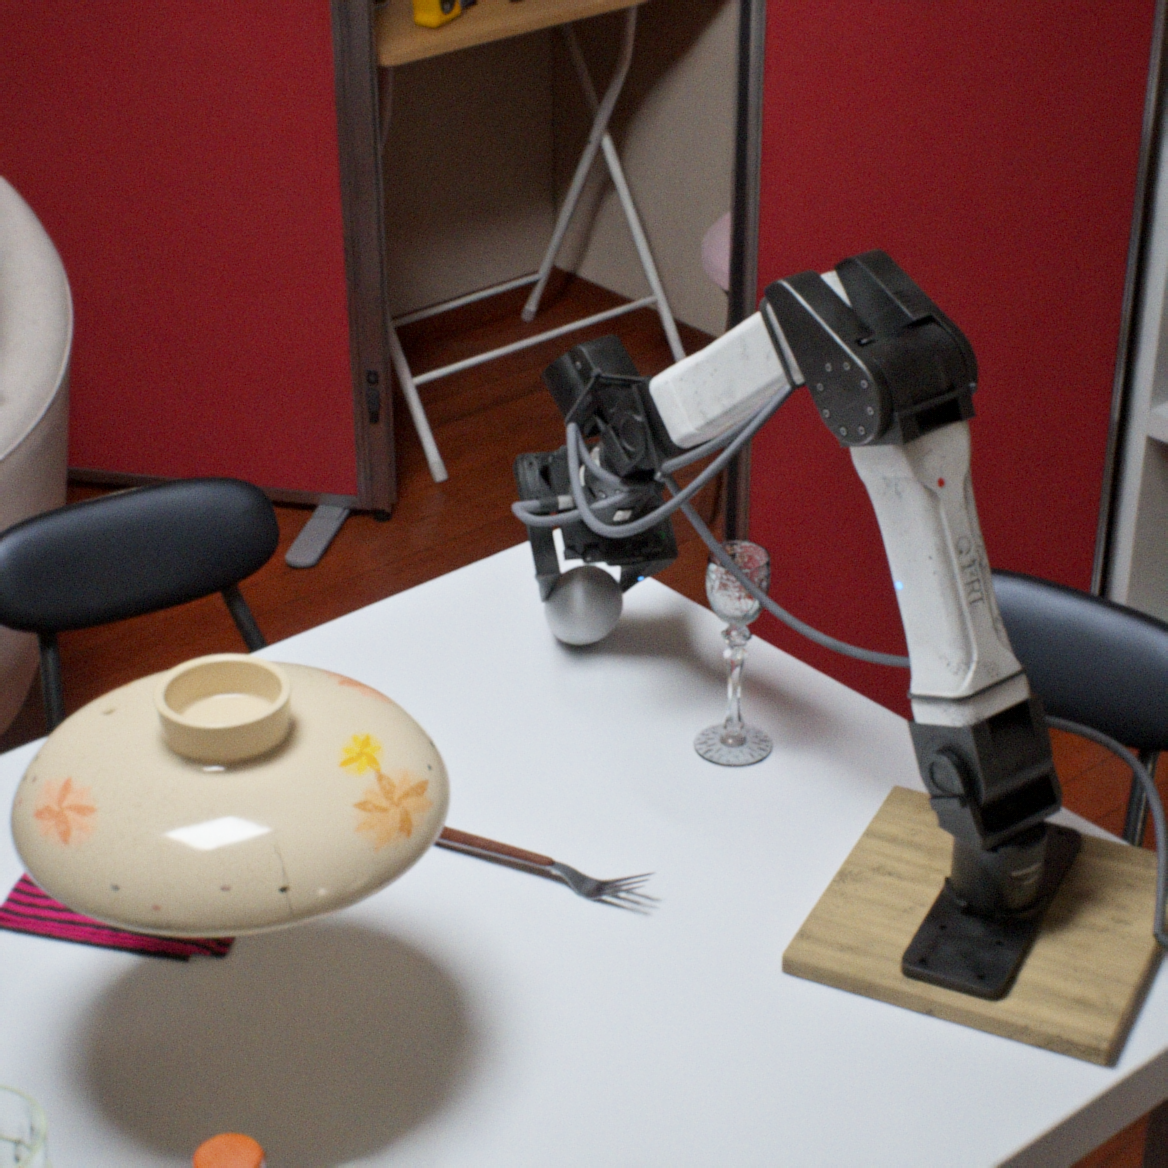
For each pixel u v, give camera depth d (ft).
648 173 13.642
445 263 14.004
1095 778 10.160
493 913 5.632
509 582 6.967
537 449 12.799
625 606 6.850
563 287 14.538
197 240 11.541
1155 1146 5.823
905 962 5.341
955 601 5.263
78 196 11.560
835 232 8.849
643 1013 5.325
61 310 9.197
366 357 11.671
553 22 11.774
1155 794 5.571
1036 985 5.324
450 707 6.395
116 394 12.049
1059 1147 5.072
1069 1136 5.084
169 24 11.039
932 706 5.349
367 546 11.885
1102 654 6.916
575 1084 5.125
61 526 7.420
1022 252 9.394
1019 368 9.657
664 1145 4.966
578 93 13.879
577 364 6.101
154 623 11.247
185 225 11.516
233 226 11.465
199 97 11.182
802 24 8.372
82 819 4.772
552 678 6.519
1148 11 9.209
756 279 8.737
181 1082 5.130
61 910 5.599
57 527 7.414
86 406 12.119
